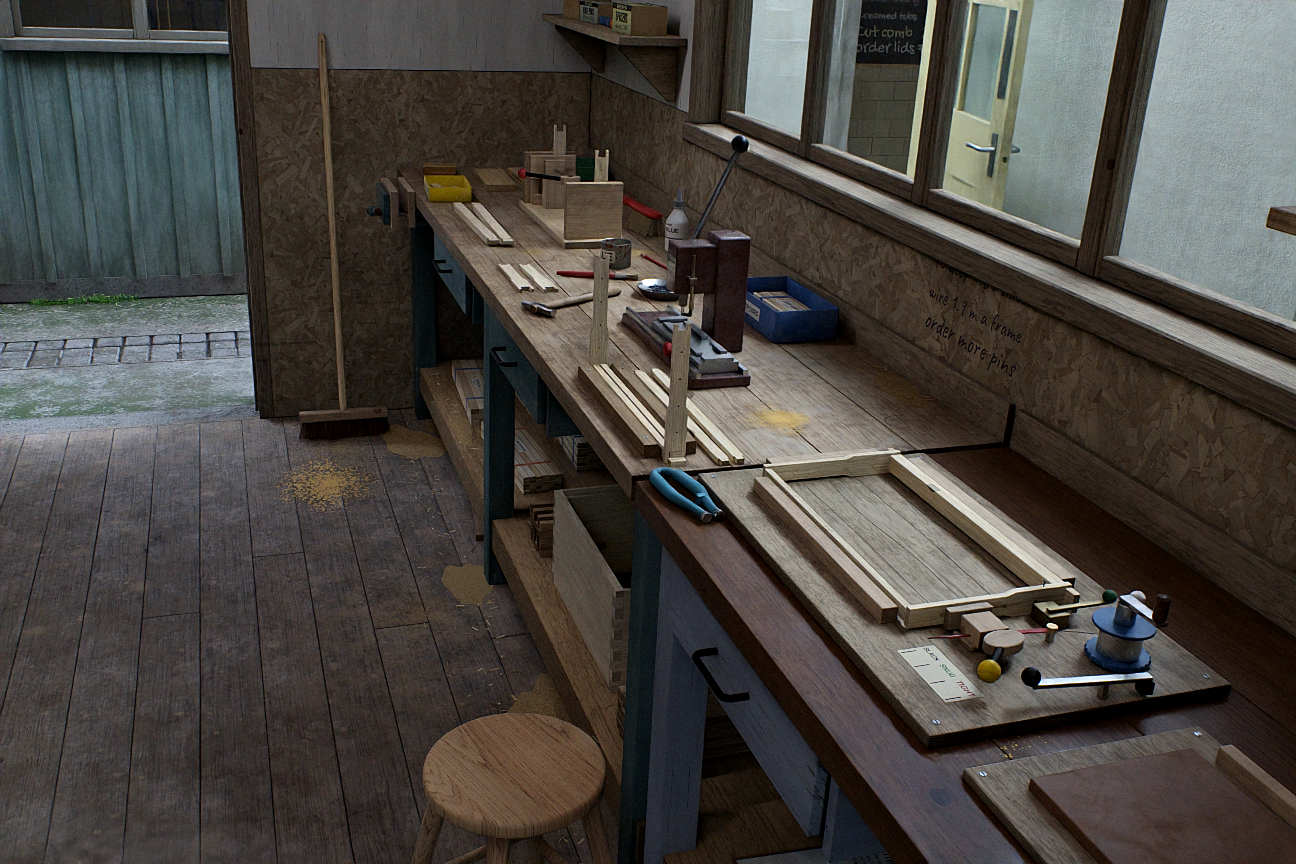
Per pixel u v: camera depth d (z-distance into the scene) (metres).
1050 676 1.435
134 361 4.974
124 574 3.388
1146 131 4.136
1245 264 3.776
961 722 1.341
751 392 2.338
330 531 3.682
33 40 5.231
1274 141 3.638
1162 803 1.215
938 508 1.826
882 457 1.948
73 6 8.647
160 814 2.500
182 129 5.583
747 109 7.222
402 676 2.997
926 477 1.876
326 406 4.538
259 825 2.484
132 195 5.605
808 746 1.421
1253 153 3.715
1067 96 4.505
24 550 3.486
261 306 4.327
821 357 2.549
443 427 4.042
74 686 2.894
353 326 4.460
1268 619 1.621
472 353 4.640
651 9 3.471
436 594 3.369
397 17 4.123
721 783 2.360
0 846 2.394
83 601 3.247
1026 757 1.300
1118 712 1.395
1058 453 2.016
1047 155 4.639
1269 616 1.622
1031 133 4.721
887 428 2.194
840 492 1.885
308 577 3.423
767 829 2.184
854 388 2.382
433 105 4.264
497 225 3.438
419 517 3.797
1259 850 1.158
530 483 3.512
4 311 5.502
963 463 2.061
